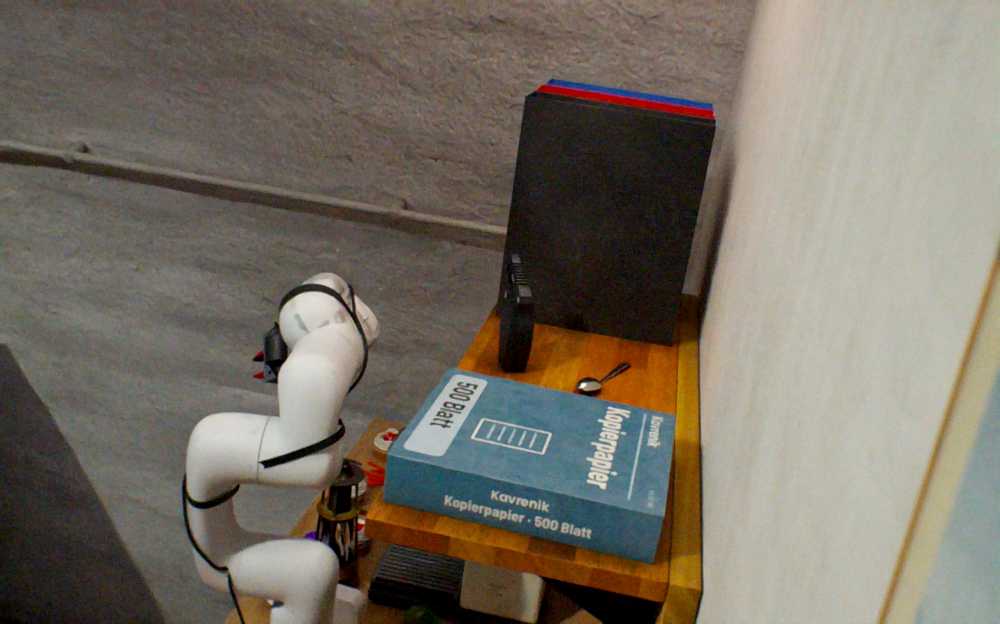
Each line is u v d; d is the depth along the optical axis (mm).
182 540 2521
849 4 633
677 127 1239
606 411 998
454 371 1042
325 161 1921
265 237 2084
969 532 183
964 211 323
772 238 798
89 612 2655
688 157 1249
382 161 1896
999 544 168
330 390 1063
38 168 2100
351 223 2007
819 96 688
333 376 1067
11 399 2462
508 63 1700
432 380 2203
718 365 1047
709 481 926
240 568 1180
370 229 2007
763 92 1116
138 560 2569
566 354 1262
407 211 1907
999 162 299
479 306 2082
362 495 1823
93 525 2558
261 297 2176
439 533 840
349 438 2324
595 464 888
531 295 1153
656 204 1275
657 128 1243
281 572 1182
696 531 897
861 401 412
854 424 416
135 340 2303
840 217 531
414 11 1657
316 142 1896
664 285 1310
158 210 2093
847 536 394
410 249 2027
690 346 1350
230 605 2554
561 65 1678
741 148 1278
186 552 2528
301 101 1849
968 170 327
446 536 839
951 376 306
